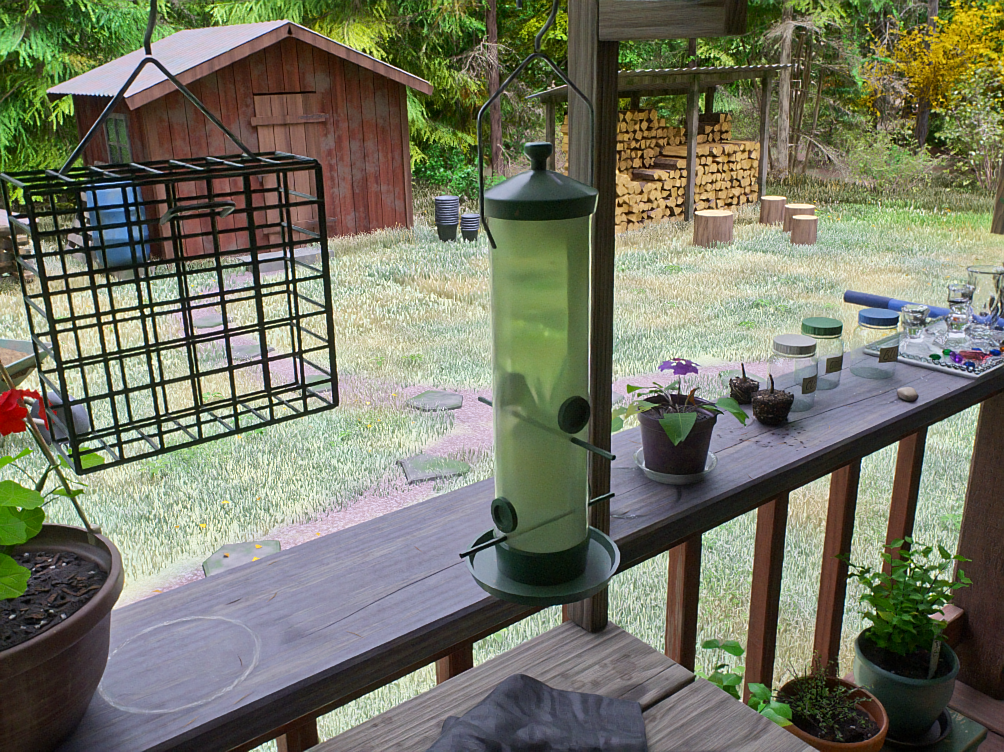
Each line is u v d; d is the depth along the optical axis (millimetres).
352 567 1000
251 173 429
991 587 1920
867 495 4766
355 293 9562
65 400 407
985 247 10422
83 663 719
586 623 876
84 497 5018
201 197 469
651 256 10911
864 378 1538
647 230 12260
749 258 10633
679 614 1401
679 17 633
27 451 787
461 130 19641
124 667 843
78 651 708
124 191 398
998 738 1858
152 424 433
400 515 1112
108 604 721
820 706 1118
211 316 8668
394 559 1014
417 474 5167
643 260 10784
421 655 896
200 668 839
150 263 412
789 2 14988
